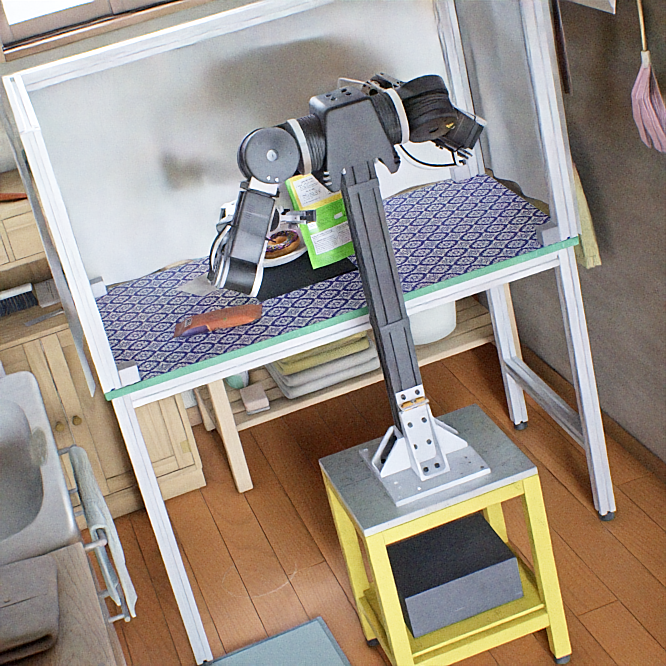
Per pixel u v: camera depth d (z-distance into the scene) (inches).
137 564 142.78
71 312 122.06
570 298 121.39
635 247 123.67
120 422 113.89
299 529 141.74
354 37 131.74
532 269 119.37
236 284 98.67
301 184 114.44
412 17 133.11
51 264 108.39
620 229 125.52
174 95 129.31
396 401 107.86
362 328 116.91
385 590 106.73
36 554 86.50
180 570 120.20
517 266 118.88
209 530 145.53
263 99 131.59
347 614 127.06
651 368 128.88
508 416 152.62
